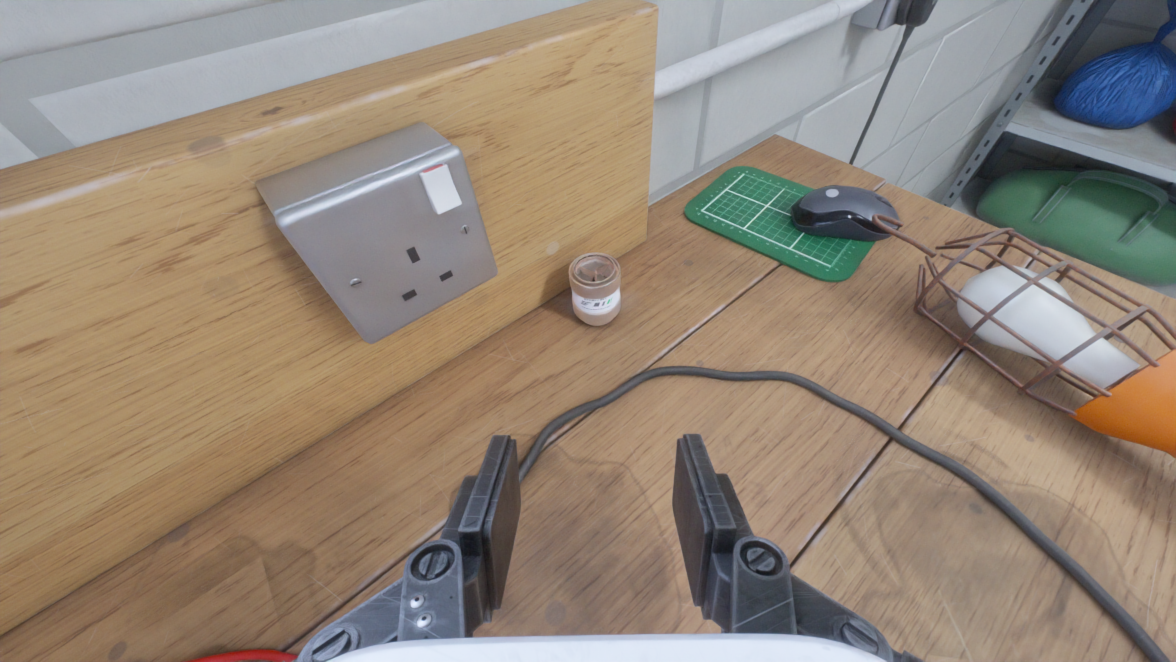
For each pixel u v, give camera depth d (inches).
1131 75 48.39
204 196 7.40
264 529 10.74
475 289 12.73
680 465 5.28
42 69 6.77
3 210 6.09
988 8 33.97
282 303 9.29
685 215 18.21
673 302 15.15
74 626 9.56
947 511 10.48
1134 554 9.76
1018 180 61.11
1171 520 10.18
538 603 9.53
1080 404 12.16
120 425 8.59
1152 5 52.63
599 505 10.82
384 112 8.47
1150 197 53.42
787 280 15.63
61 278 6.82
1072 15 45.90
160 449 9.37
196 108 8.10
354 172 7.75
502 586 4.63
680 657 2.55
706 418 12.25
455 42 9.89
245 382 9.76
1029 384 11.25
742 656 2.56
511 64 9.58
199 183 7.26
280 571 10.13
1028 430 11.72
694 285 15.65
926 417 12.06
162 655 9.17
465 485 4.96
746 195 18.85
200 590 9.93
